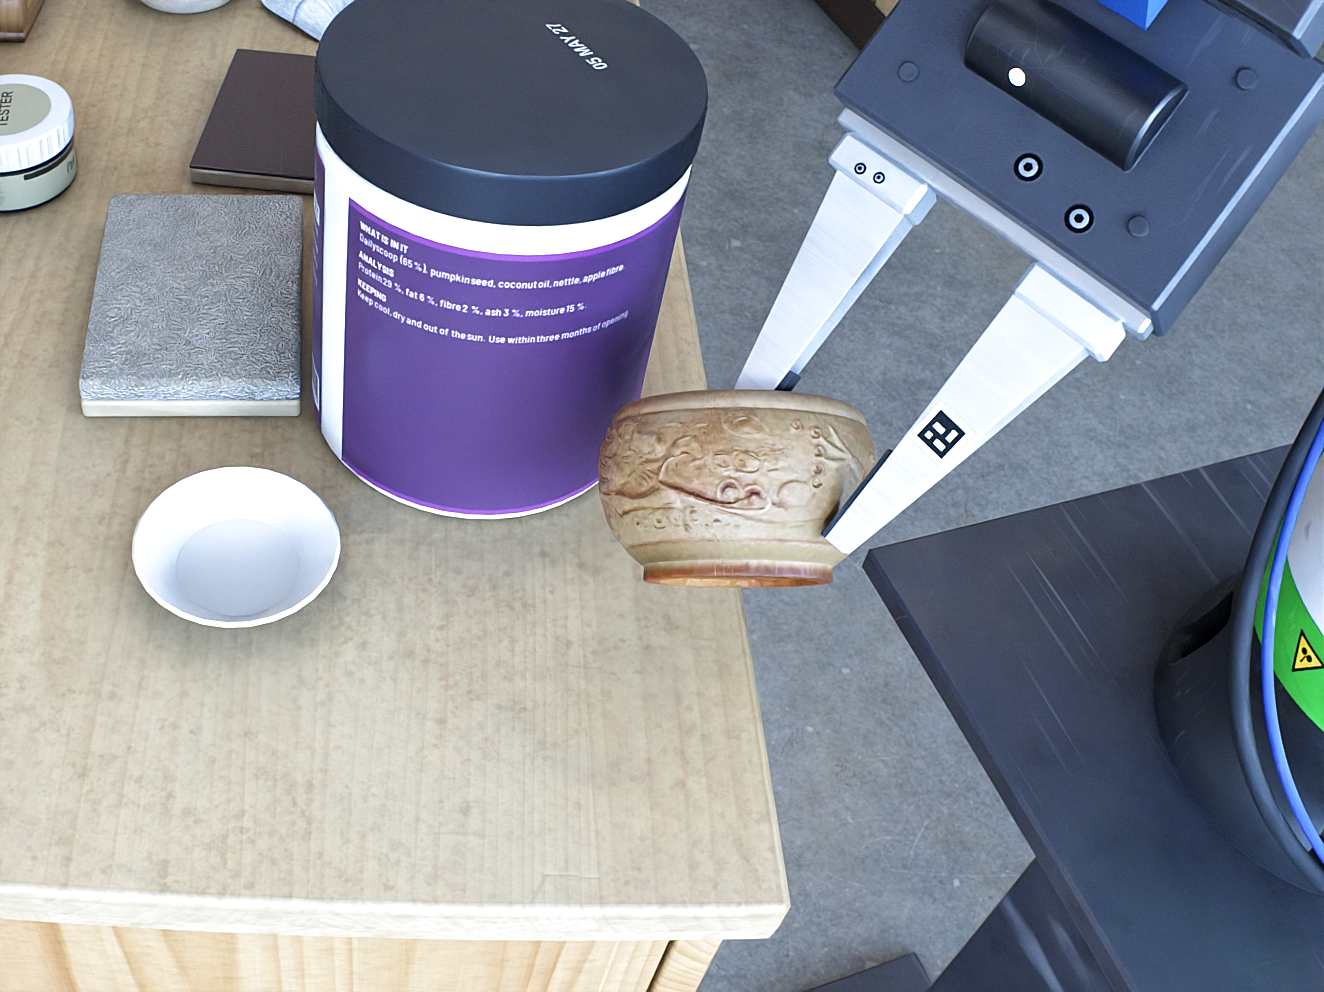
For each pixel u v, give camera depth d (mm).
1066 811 514
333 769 457
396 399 497
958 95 406
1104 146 381
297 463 546
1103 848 504
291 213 618
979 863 1433
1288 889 499
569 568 528
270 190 659
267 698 472
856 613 1645
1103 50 378
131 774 445
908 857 1429
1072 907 493
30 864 417
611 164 432
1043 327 401
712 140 2275
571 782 466
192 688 470
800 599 1649
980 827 1464
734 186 2195
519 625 507
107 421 547
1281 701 486
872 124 428
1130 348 2058
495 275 449
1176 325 2115
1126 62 375
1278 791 493
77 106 688
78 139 669
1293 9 294
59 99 625
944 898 1400
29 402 548
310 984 485
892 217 424
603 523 546
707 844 456
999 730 536
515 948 469
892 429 1866
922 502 1782
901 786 1488
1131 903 489
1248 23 318
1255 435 1963
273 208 619
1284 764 441
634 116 452
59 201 635
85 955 463
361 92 442
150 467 534
